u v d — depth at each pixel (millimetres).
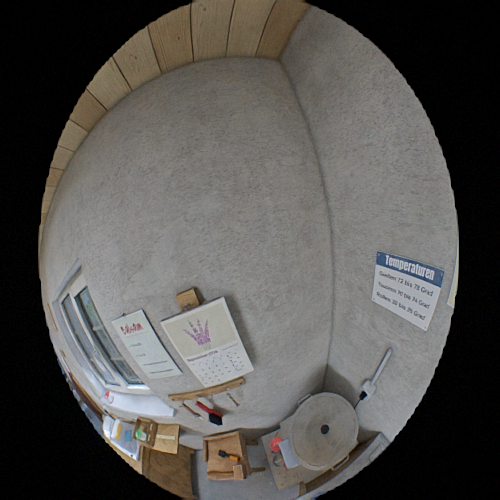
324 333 559
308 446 215
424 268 102
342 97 182
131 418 345
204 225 335
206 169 311
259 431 682
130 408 312
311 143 375
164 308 337
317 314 509
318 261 457
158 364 348
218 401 465
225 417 512
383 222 220
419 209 101
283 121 337
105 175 211
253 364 463
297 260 428
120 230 263
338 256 445
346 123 219
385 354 222
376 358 263
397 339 180
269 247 393
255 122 318
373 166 200
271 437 556
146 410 349
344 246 400
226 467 292
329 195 405
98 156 181
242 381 449
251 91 291
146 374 339
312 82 234
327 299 512
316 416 323
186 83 231
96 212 219
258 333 437
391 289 216
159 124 243
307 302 476
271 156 349
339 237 416
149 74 156
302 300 466
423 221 95
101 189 214
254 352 450
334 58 113
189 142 283
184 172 297
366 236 292
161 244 310
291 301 451
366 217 276
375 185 214
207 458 343
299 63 219
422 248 107
